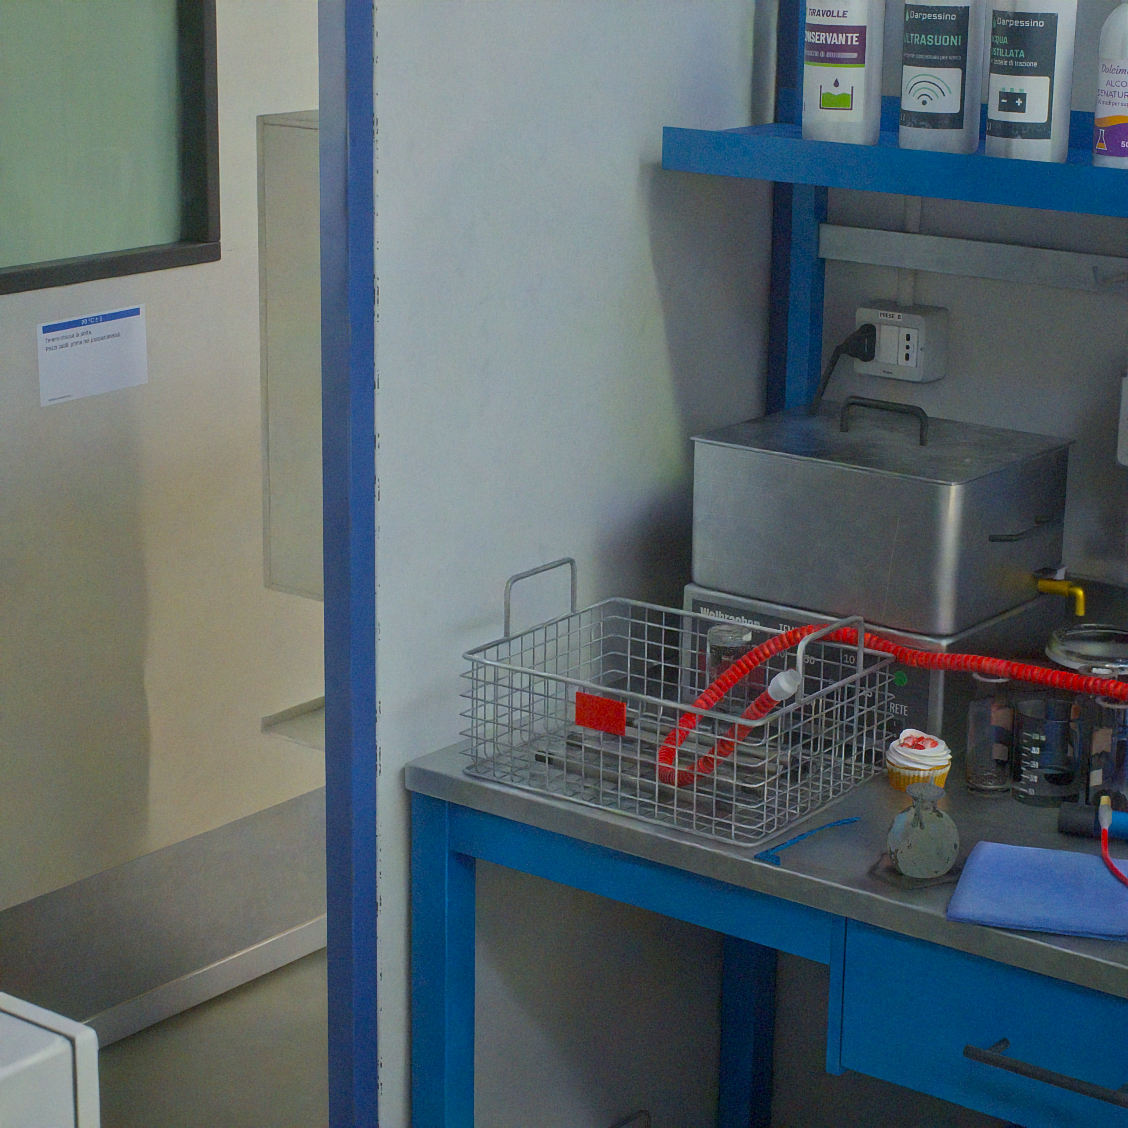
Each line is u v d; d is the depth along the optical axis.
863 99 2.860
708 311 3.142
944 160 2.746
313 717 2.933
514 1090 3.100
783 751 2.602
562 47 2.840
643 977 3.278
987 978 2.435
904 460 2.807
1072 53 2.723
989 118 2.747
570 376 2.950
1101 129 2.682
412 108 2.666
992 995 2.435
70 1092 1.224
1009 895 2.463
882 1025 2.517
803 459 2.819
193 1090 4.061
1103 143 2.682
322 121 2.611
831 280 3.179
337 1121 2.885
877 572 2.788
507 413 2.872
